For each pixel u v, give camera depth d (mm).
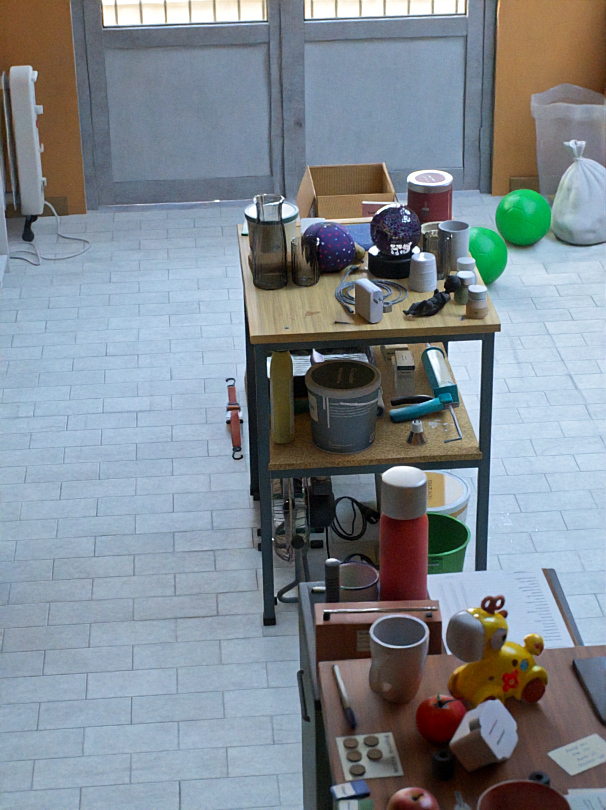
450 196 4196
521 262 6034
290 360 3861
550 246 6166
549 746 2414
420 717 2412
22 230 6392
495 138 6542
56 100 6336
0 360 5373
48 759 3602
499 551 4314
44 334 5545
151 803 3471
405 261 3928
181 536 4403
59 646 3972
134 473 4706
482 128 6544
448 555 3955
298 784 3517
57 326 5601
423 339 3738
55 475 4703
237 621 4052
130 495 4597
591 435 4864
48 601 4142
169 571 4254
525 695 2486
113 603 4129
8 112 6135
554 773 2361
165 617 4072
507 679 2459
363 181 4940
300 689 2957
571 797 2313
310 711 2860
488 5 6347
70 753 3619
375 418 3884
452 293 3869
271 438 3948
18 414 5037
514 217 6056
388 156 6587
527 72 6437
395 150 6579
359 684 2551
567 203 6121
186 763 3583
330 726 2462
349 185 4941
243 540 4381
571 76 6458
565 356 5336
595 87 6485
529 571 3059
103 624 4050
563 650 2621
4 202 6261
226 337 5503
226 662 3905
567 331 5504
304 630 2923
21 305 5760
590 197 6082
